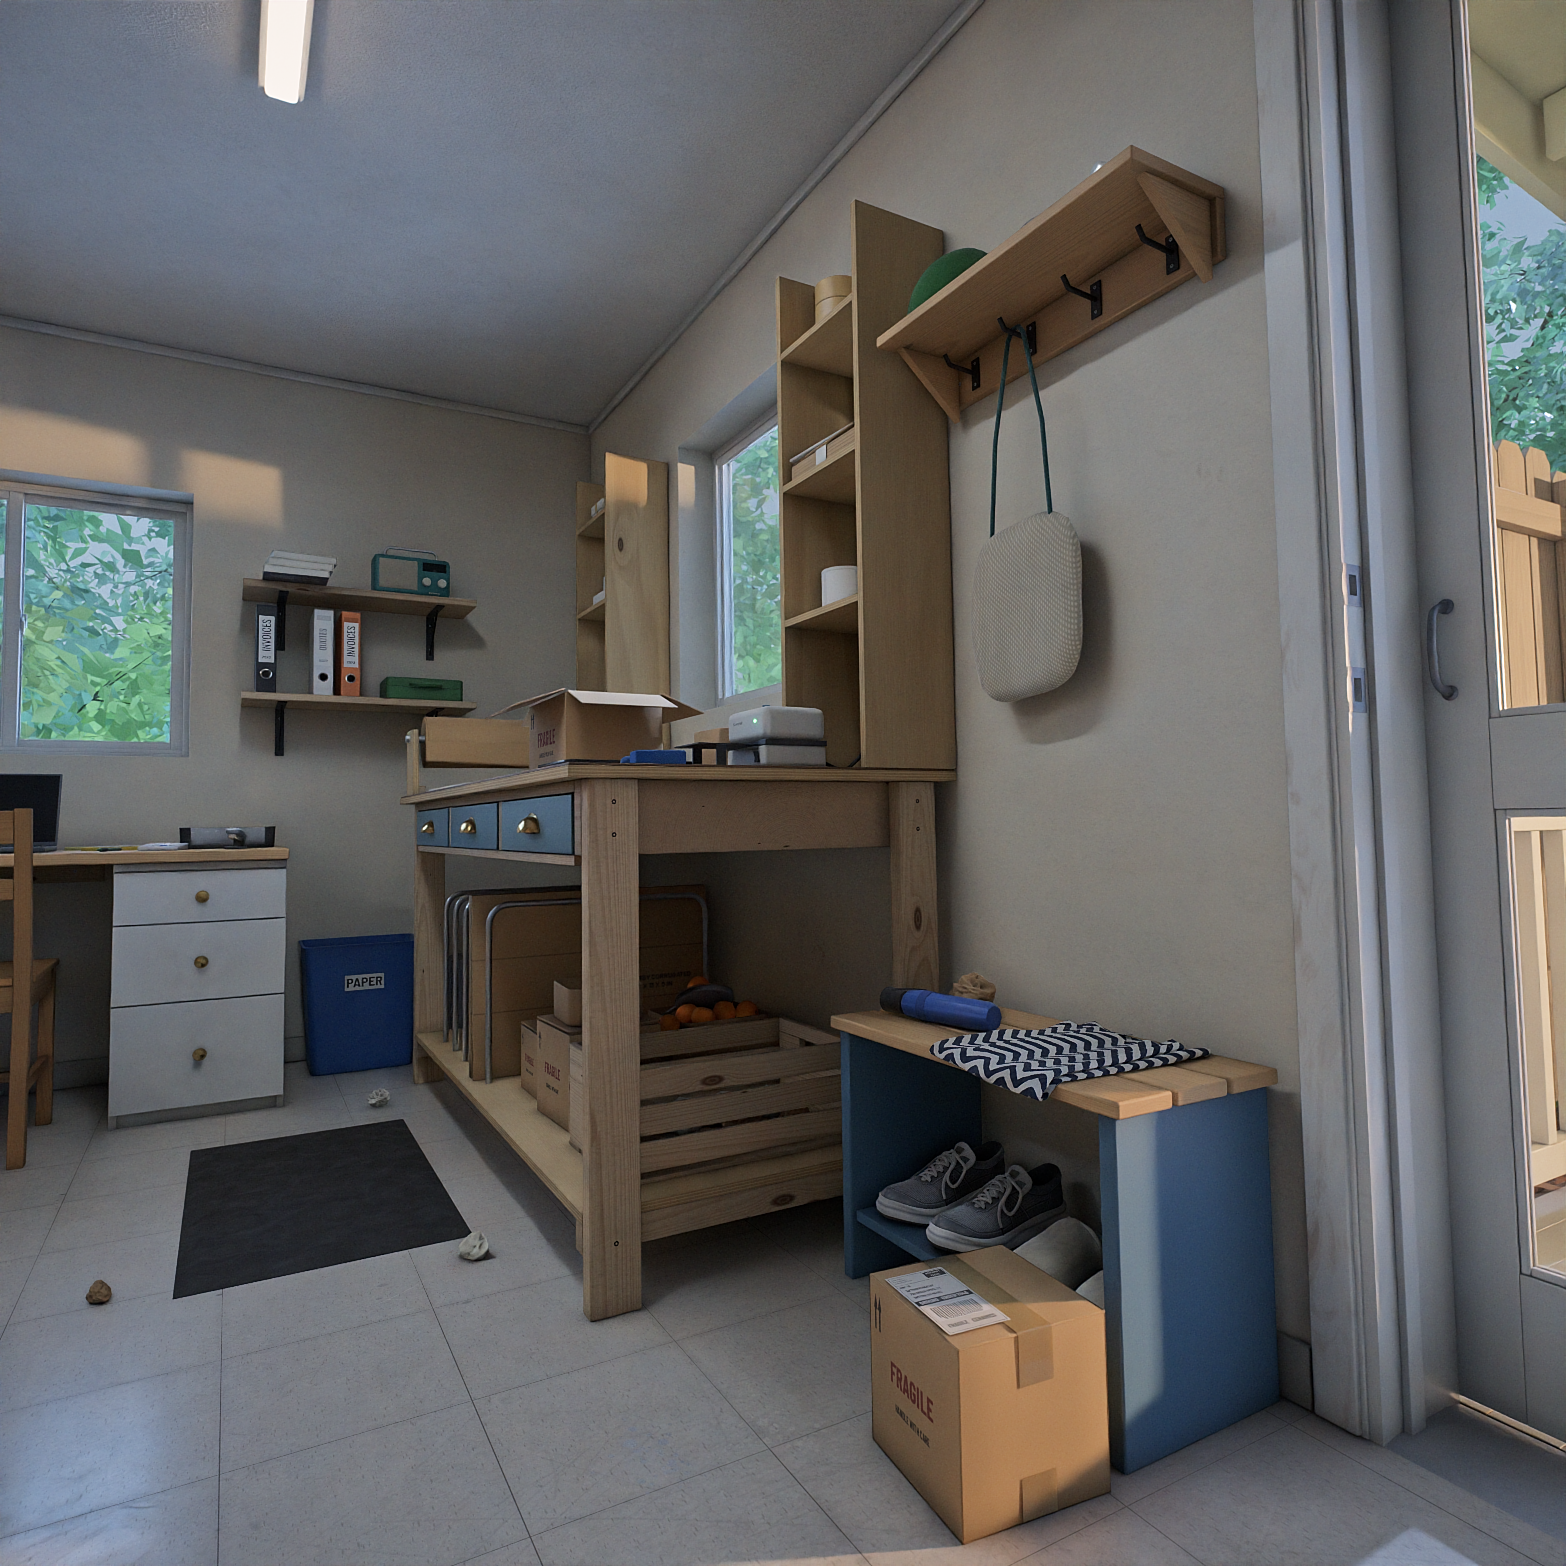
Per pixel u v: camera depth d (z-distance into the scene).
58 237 2.712
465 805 2.495
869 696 1.886
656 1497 1.165
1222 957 1.448
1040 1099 1.270
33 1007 3.062
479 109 2.254
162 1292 1.705
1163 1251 1.241
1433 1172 1.326
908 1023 1.685
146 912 2.692
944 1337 1.118
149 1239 1.929
